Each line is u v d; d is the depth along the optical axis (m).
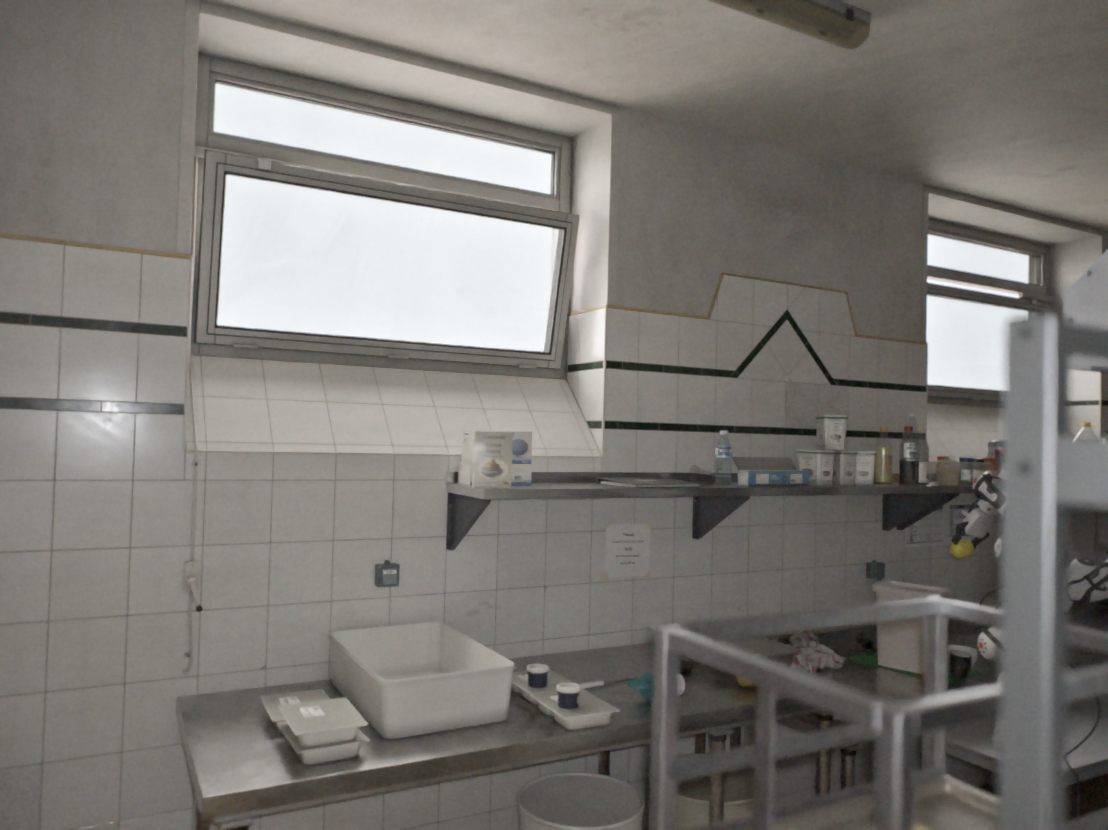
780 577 3.653
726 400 3.518
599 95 3.182
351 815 2.737
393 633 2.769
